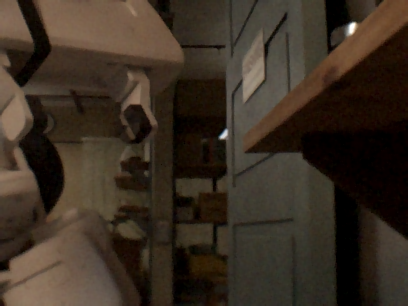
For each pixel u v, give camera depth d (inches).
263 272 55.26
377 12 13.32
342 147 24.31
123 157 233.90
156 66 17.60
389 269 40.03
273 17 54.47
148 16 18.79
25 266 19.38
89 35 16.31
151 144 153.49
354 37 14.79
